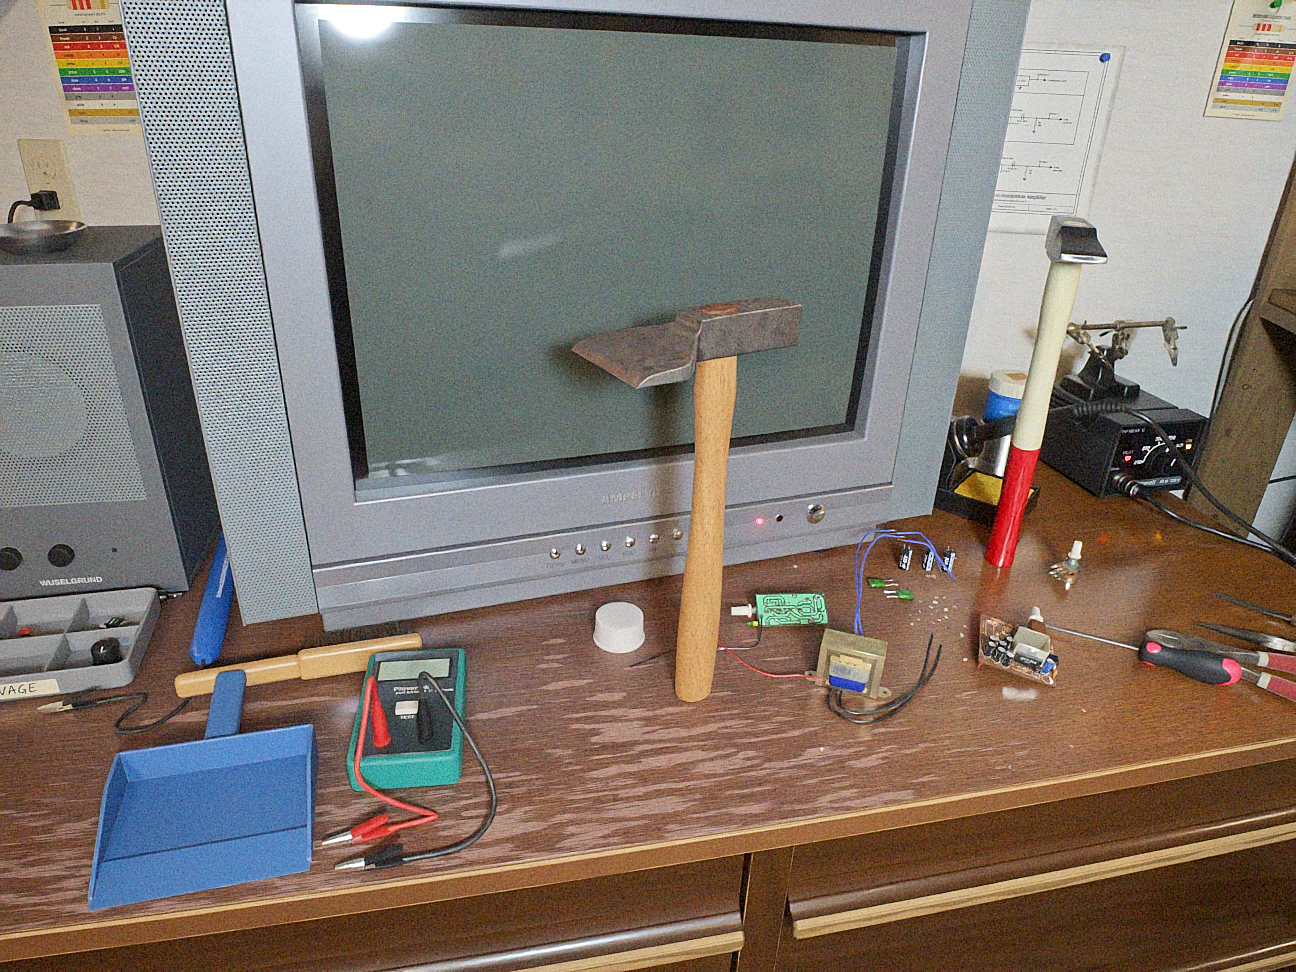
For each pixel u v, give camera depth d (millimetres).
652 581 773
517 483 669
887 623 726
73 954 484
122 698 604
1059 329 715
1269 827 670
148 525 699
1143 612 753
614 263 629
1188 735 611
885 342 733
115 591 689
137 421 660
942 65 642
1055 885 629
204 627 652
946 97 654
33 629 664
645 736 595
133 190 1168
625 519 718
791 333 531
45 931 444
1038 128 1015
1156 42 963
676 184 620
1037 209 1053
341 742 578
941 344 758
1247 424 1104
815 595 727
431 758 536
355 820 519
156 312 690
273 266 542
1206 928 752
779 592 764
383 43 523
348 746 575
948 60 642
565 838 514
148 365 668
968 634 716
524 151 575
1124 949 736
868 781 563
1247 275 1061
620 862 512
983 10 635
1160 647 677
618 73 575
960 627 724
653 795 547
